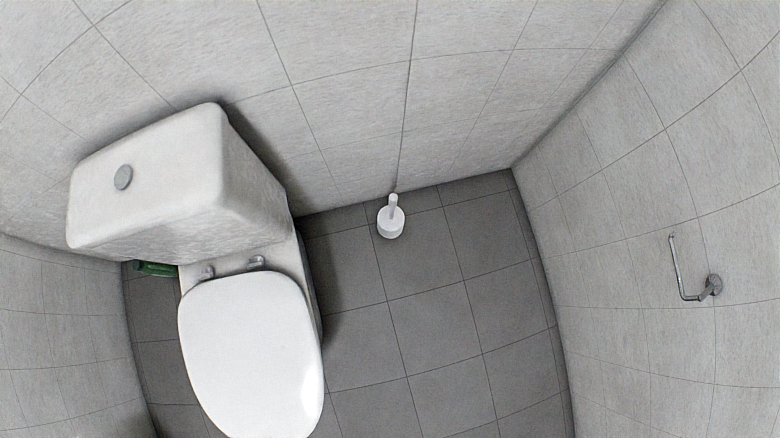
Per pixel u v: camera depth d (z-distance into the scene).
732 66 0.223
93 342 0.777
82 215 0.350
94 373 0.713
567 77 0.596
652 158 0.506
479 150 0.948
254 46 0.350
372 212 1.176
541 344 1.043
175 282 1.093
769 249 0.204
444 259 1.131
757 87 0.177
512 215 1.176
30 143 0.271
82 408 0.556
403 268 1.122
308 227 1.159
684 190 0.429
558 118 0.823
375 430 0.963
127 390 0.861
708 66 0.283
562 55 0.509
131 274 1.093
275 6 0.299
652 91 0.452
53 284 0.647
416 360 1.036
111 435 0.630
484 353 1.040
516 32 0.432
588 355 0.858
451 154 0.927
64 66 0.212
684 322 0.442
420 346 1.049
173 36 0.279
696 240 0.409
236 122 0.498
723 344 0.306
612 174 0.655
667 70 0.391
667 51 0.371
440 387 1.008
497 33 0.430
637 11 0.367
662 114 0.444
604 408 0.746
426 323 1.071
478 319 1.073
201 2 0.253
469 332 1.061
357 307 1.085
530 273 1.116
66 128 0.308
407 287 1.105
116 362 0.869
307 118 0.556
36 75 0.184
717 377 0.300
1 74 0.120
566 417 0.954
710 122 0.322
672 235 0.425
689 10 0.267
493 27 0.415
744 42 0.168
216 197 0.365
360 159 0.803
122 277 1.087
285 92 0.464
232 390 0.589
